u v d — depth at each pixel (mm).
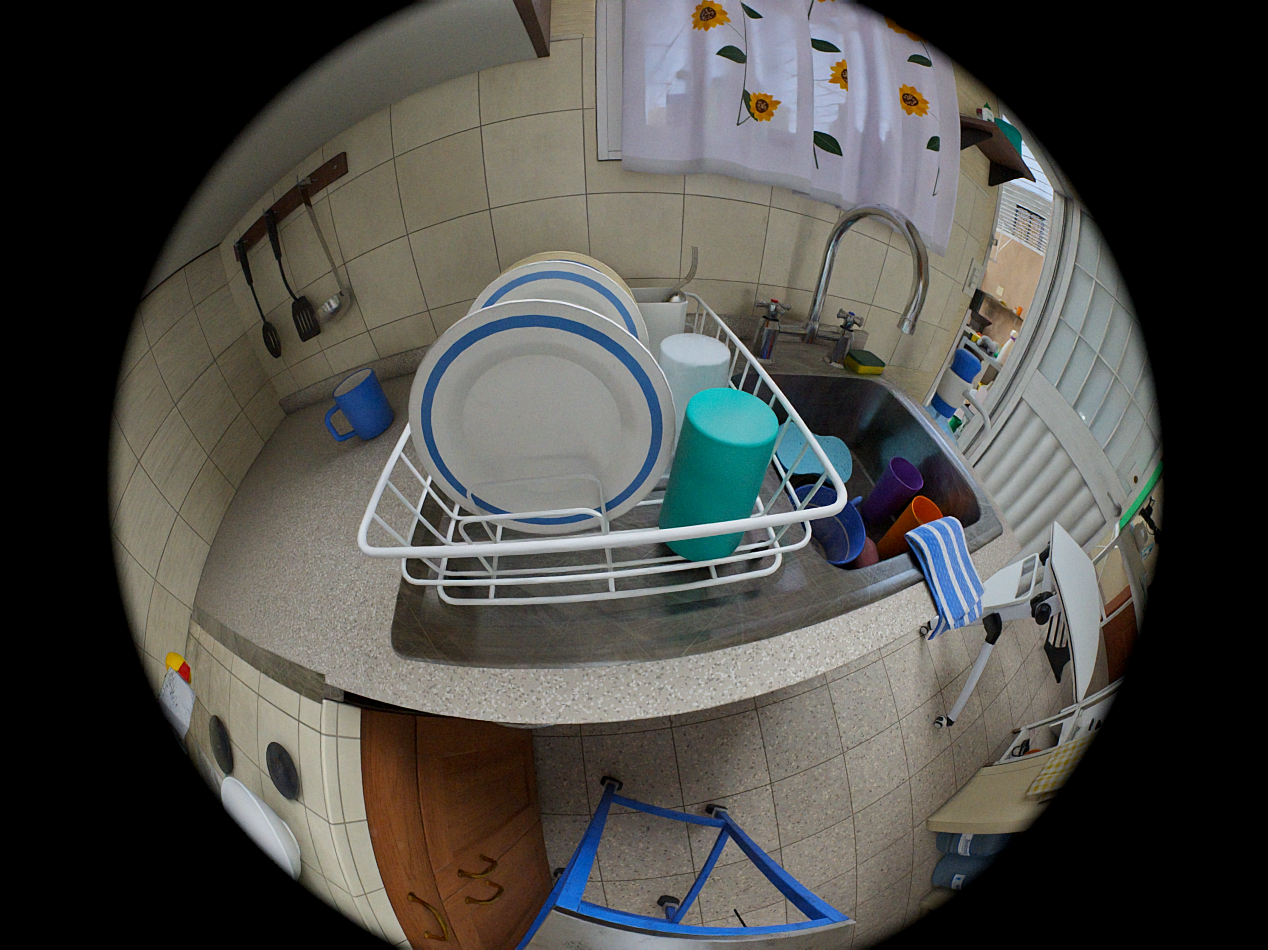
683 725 820
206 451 221
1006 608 490
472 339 155
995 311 1832
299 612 204
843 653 207
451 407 185
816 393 533
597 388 199
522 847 367
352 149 158
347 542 274
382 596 237
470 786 345
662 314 348
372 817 118
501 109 212
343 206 239
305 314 339
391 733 240
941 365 658
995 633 502
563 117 247
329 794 83
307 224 222
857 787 554
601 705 194
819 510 161
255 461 380
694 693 199
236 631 150
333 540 273
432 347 150
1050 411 519
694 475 191
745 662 213
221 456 271
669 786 676
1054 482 536
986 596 629
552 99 216
